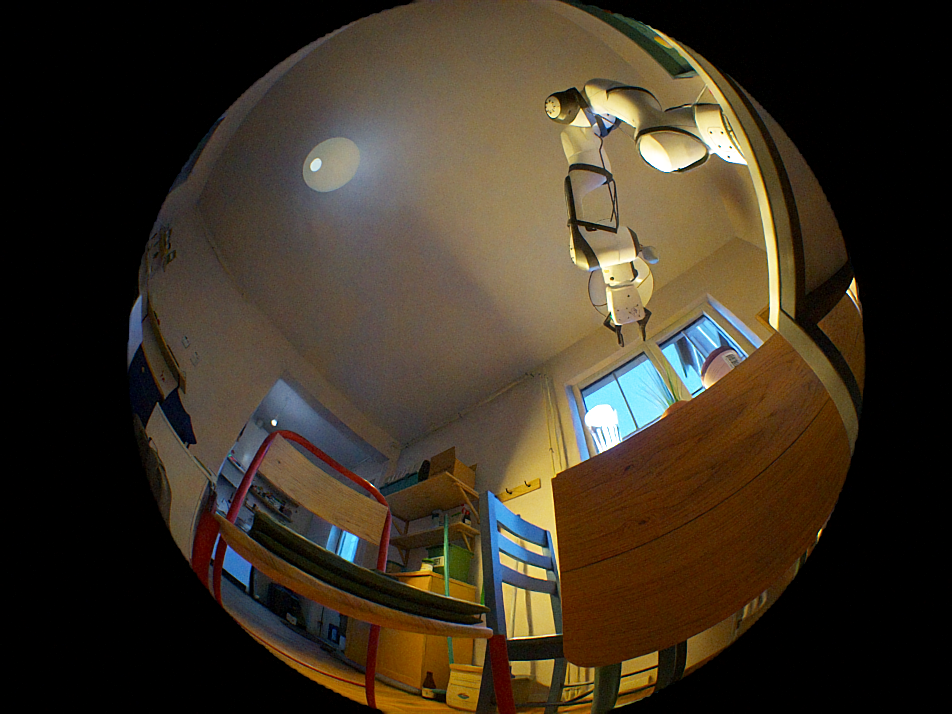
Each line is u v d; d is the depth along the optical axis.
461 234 2.033
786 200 0.091
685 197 1.739
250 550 0.125
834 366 0.086
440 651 0.832
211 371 1.546
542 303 2.311
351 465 3.417
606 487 0.404
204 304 1.617
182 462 0.696
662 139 0.322
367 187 1.804
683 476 0.327
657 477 0.356
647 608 0.216
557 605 0.744
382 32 0.830
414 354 2.579
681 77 0.685
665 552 0.265
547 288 2.244
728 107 0.078
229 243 1.880
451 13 0.759
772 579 0.099
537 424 2.089
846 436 0.098
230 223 1.761
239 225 1.800
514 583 0.687
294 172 1.635
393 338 2.497
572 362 2.324
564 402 2.067
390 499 1.965
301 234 1.958
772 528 0.164
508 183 1.823
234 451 2.463
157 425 0.569
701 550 0.230
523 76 1.313
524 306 2.328
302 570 0.165
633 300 0.796
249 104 0.802
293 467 0.553
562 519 0.411
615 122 0.540
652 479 0.360
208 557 0.077
